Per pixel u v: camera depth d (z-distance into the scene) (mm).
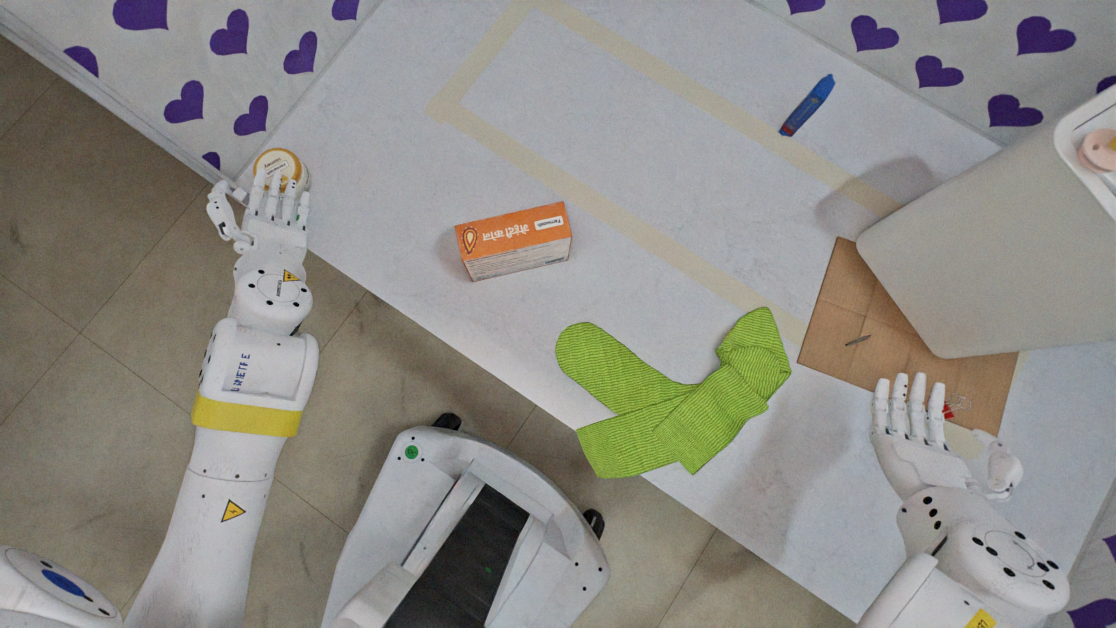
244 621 1512
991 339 717
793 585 1534
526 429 1602
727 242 872
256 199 759
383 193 883
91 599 368
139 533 1549
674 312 853
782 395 832
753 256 869
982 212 627
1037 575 428
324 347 1639
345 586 1174
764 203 884
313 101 909
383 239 870
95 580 1528
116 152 1739
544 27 935
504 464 1272
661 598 1527
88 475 1575
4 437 1591
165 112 708
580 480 1578
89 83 594
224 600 549
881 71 909
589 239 872
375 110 907
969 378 834
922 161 897
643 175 891
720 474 813
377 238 871
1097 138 508
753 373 812
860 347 841
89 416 1602
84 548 1542
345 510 1561
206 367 543
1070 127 524
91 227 1697
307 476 1577
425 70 920
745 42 932
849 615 781
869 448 820
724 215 880
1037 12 711
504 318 850
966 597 417
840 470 814
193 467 553
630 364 833
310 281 1673
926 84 883
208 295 1664
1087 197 520
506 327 848
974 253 667
